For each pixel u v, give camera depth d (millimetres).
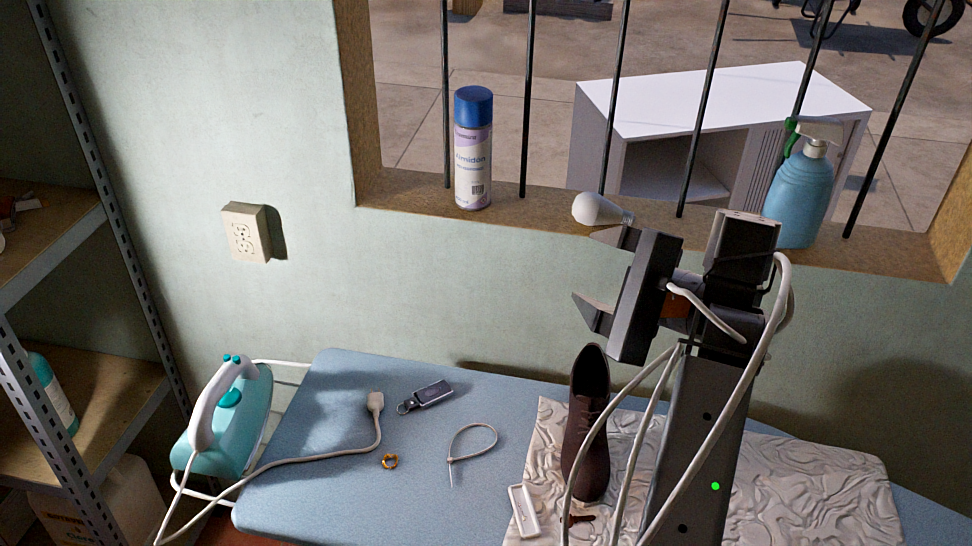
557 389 1262
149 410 1623
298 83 1174
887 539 1045
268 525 1048
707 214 1303
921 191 3459
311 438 1171
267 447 1157
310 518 1057
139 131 1301
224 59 1175
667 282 629
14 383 1229
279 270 1446
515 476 1120
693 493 551
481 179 1263
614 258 1261
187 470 1065
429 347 1494
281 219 1362
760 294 690
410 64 4543
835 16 5368
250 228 1338
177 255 1479
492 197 1336
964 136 3908
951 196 1193
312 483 1104
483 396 1247
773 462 1148
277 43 1138
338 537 1034
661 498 551
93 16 1175
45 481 1444
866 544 1038
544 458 1146
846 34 5080
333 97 1177
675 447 569
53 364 1693
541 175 3517
